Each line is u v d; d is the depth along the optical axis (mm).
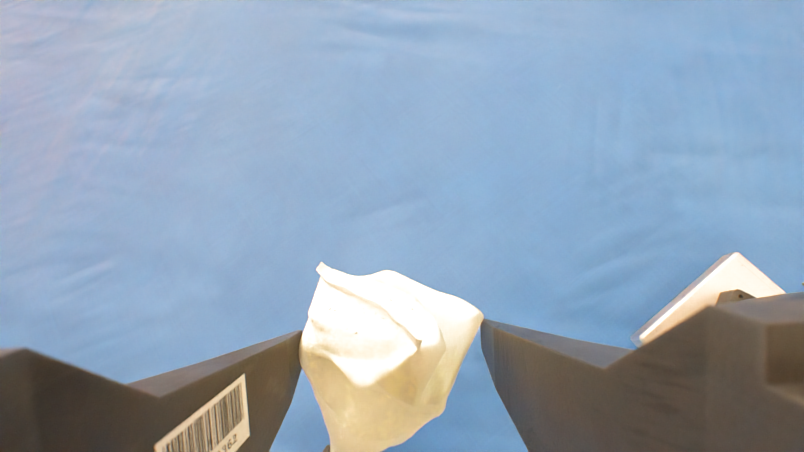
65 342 234
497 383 93
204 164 273
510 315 218
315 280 235
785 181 232
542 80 275
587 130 257
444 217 243
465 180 251
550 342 72
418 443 198
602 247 227
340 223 247
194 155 277
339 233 245
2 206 275
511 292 222
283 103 287
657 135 251
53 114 303
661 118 255
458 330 99
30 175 283
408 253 236
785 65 262
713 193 233
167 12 335
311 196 256
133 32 329
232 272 241
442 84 281
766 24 276
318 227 248
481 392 205
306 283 235
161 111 294
